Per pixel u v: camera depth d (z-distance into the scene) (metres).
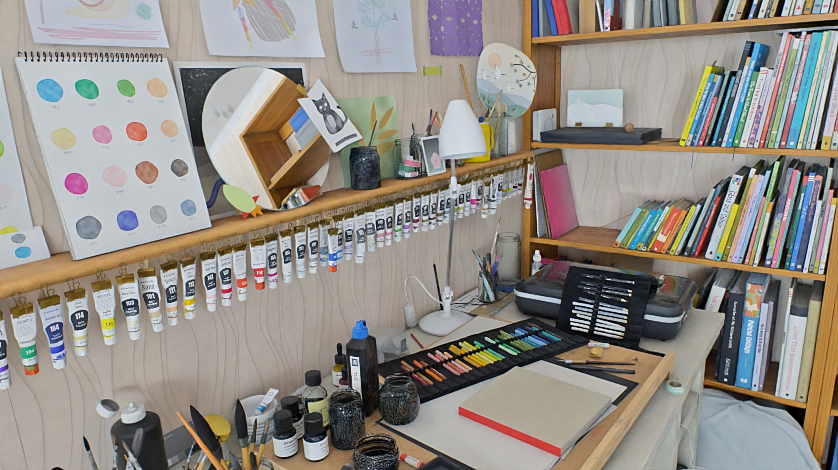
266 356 1.287
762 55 1.743
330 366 1.462
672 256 1.926
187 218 1.005
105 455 1.013
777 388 1.826
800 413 2.064
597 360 1.362
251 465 0.783
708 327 1.611
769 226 1.851
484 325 1.588
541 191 2.169
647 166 2.184
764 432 1.697
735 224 1.805
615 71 2.173
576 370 1.316
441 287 1.842
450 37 1.708
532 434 1.047
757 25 1.637
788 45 1.606
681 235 1.896
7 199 0.844
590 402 1.143
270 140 1.165
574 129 2.152
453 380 1.274
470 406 1.148
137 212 0.937
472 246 1.970
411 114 1.610
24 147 0.856
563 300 1.639
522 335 1.487
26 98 0.833
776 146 1.678
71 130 0.870
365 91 1.447
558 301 1.658
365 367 1.136
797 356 1.773
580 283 1.629
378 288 1.582
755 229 1.762
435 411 1.171
